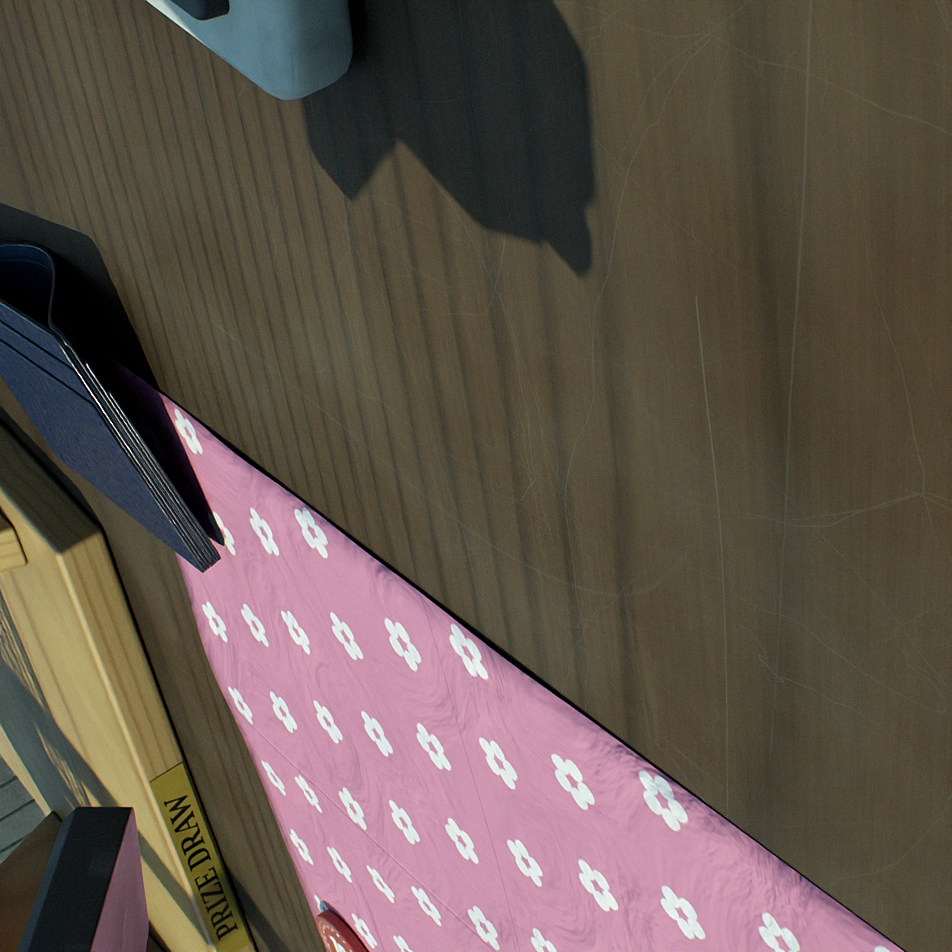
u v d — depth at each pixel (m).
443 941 0.456
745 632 0.255
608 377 0.252
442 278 0.278
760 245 0.208
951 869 0.240
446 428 0.304
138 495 0.441
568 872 0.358
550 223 0.244
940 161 0.176
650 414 0.248
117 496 0.472
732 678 0.265
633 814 0.317
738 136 0.201
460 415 0.297
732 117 0.200
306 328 0.333
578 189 0.234
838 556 0.227
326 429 0.349
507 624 0.324
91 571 0.542
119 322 0.426
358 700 0.414
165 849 0.627
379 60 0.260
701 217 0.215
